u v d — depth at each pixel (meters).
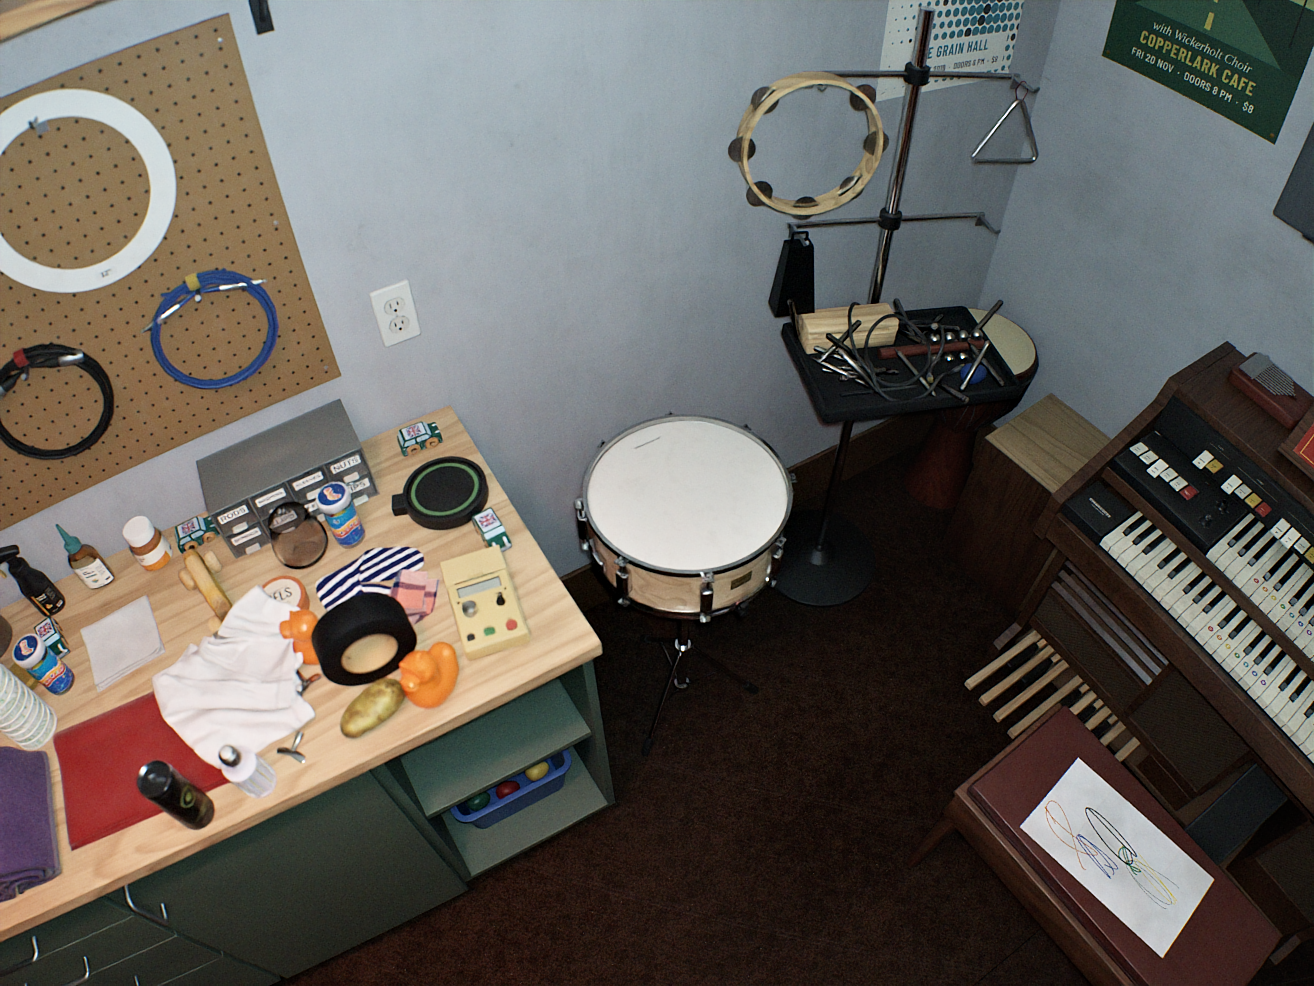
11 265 0.869
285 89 0.962
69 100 0.788
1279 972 1.539
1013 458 1.959
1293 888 1.510
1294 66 1.211
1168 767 1.775
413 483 1.319
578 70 1.181
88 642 1.140
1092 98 1.656
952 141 1.749
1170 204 1.609
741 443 1.549
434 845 1.464
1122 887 1.262
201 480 1.218
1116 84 1.584
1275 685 1.257
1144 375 1.878
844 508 2.478
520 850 1.716
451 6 1.006
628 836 1.845
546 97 1.187
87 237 0.922
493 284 1.383
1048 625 2.016
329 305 1.231
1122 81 1.567
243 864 1.112
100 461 1.147
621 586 1.417
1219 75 1.359
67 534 1.127
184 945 1.187
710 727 2.026
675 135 1.365
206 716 1.045
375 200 1.154
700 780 1.936
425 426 1.402
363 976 1.610
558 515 1.917
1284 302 1.459
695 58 1.272
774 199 1.388
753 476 1.496
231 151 0.967
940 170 1.799
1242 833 1.622
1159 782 1.820
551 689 1.577
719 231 1.580
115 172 0.890
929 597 2.272
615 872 1.789
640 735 2.012
